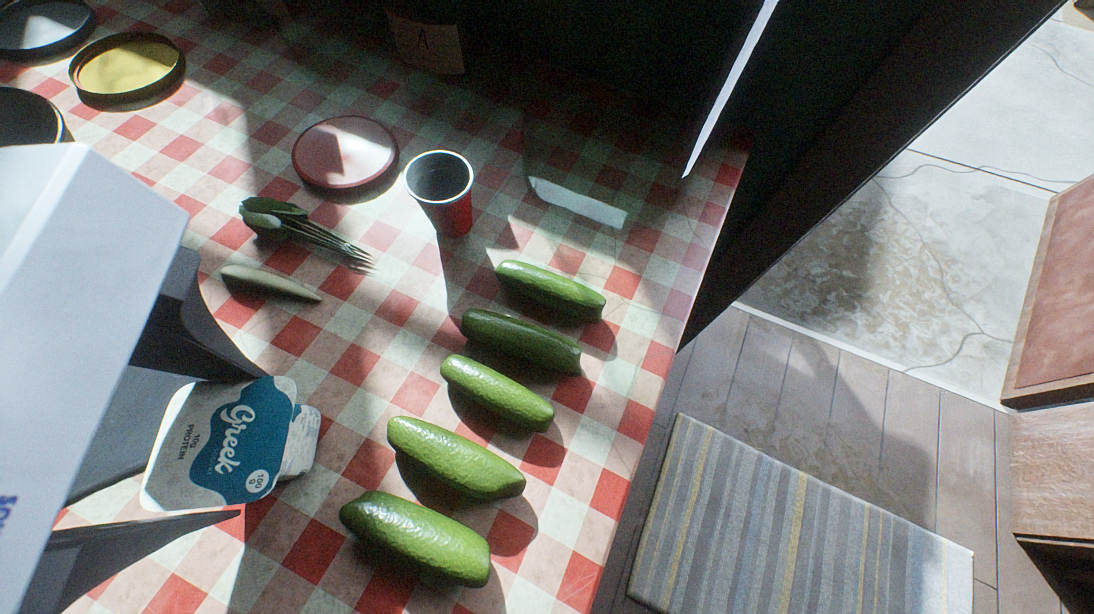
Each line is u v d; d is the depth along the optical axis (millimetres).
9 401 73
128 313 91
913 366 1097
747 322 1139
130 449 246
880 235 1278
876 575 890
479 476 221
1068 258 1121
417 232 320
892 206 1328
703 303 679
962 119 1503
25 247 76
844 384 1071
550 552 229
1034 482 938
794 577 882
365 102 380
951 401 1061
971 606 872
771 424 1019
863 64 334
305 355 274
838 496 949
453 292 298
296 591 220
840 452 997
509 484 223
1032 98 1558
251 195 330
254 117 366
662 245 322
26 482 74
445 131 368
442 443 227
